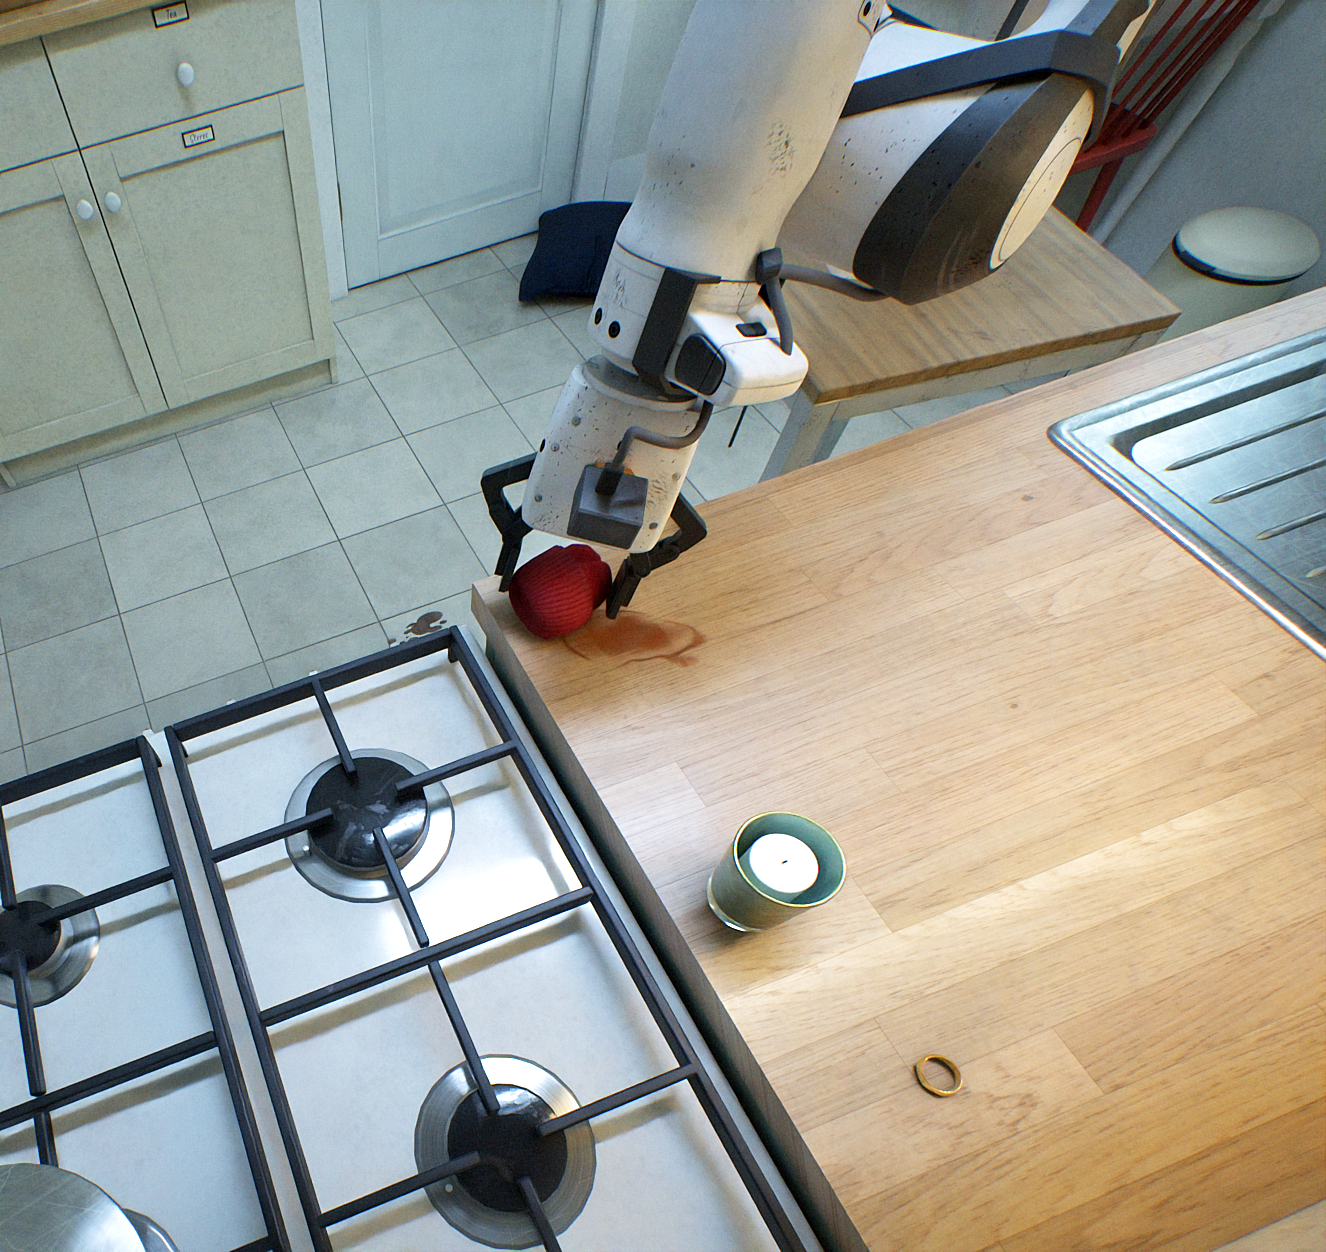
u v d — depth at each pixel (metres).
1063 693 0.547
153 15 1.421
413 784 0.564
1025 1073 0.440
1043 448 0.654
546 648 0.607
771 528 0.642
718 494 1.872
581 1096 0.496
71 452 2.111
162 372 1.982
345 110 2.002
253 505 2.005
